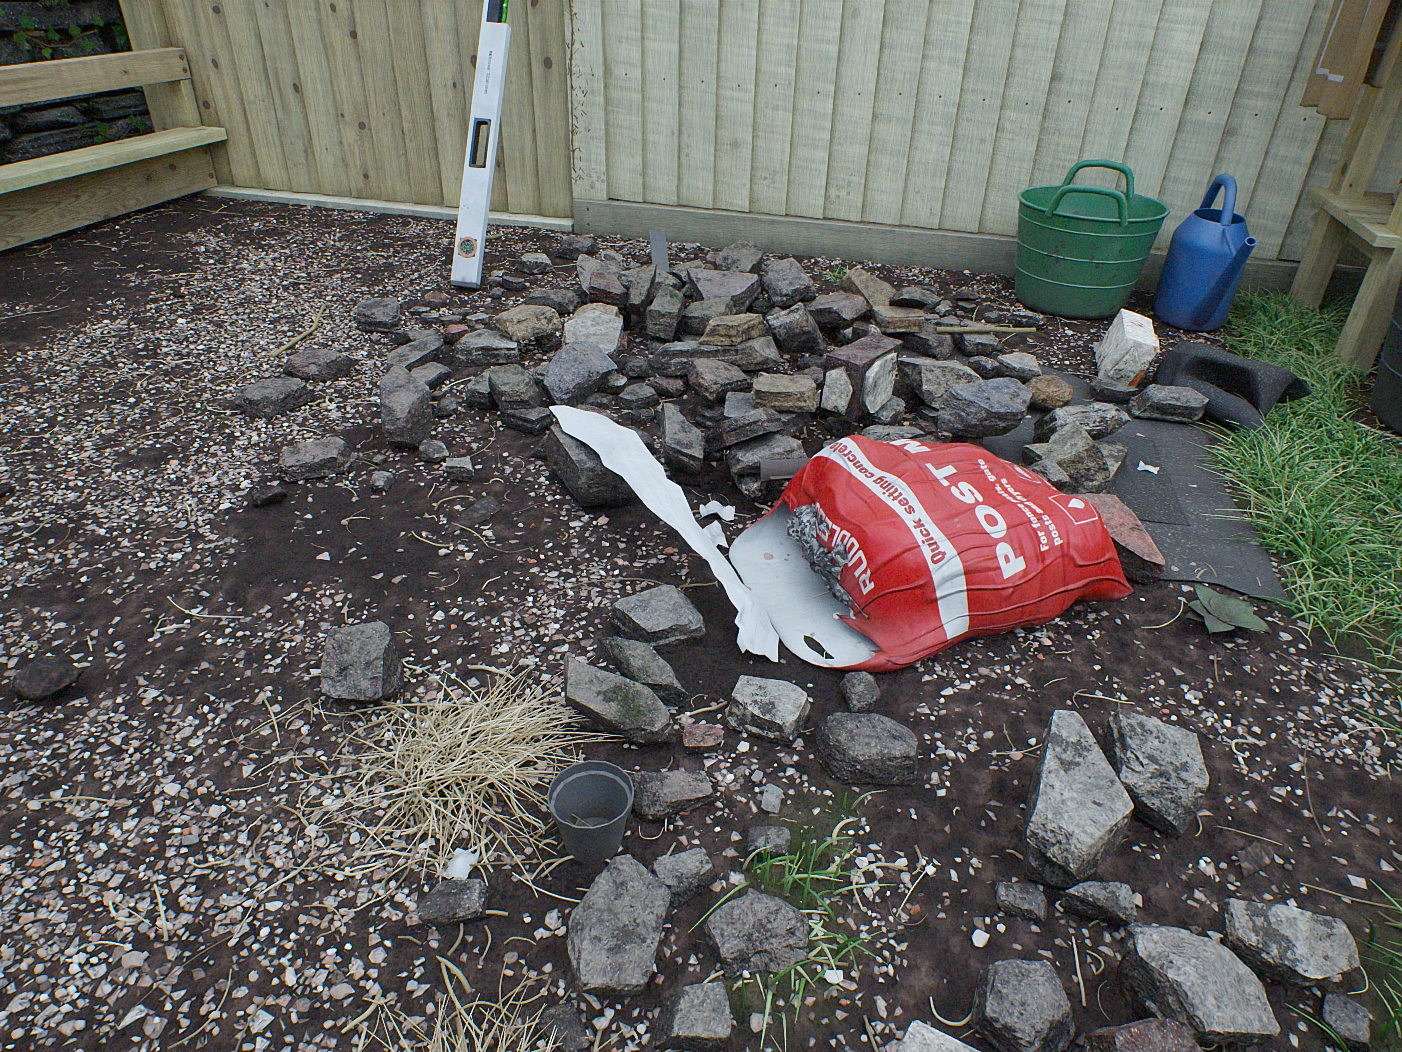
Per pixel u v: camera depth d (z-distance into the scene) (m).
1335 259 2.039
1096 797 0.800
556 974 0.722
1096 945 0.757
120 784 0.871
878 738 0.900
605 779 0.829
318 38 2.528
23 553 1.179
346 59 2.535
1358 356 1.806
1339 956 0.710
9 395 1.573
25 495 1.299
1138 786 0.833
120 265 2.188
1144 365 1.667
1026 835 0.783
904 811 0.868
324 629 1.072
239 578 1.146
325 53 2.546
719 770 0.905
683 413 1.568
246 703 0.963
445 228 2.558
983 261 2.324
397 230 2.529
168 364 1.702
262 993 0.700
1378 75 1.650
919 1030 0.625
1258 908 0.727
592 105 2.388
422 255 2.333
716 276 2.014
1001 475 1.130
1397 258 1.704
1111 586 1.095
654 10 2.246
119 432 1.473
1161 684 1.026
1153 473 1.431
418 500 1.318
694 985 0.687
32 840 0.813
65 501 1.290
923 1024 0.630
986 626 1.056
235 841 0.820
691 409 1.606
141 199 2.563
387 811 0.849
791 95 2.258
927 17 2.114
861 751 0.886
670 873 0.776
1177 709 0.993
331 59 2.540
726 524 1.286
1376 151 1.919
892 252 2.369
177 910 0.757
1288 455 1.416
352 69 2.547
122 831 0.824
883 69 2.189
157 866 0.797
